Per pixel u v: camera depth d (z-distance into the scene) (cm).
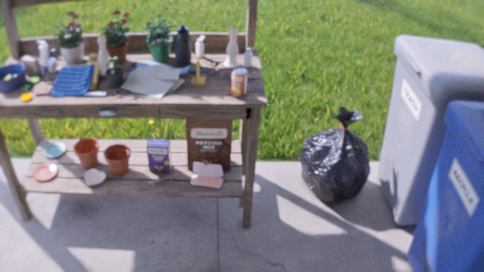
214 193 220.9
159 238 225.9
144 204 245.1
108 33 195.3
